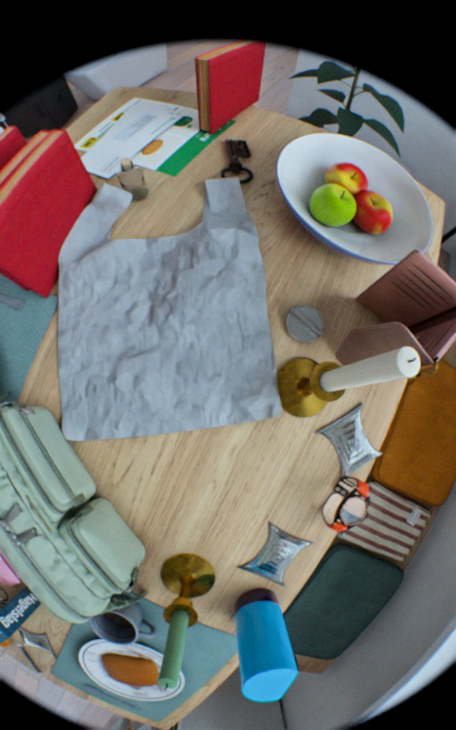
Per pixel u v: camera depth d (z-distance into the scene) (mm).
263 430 458
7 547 271
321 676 748
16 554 273
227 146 460
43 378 462
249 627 349
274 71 1286
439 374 721
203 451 457
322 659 729
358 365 243
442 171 792
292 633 698
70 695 1149
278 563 439
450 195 885
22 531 285
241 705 728
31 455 331
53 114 1092
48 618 446
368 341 352
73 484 381
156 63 1149
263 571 446
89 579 307
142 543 452
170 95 484
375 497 718
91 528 345
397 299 381
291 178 424
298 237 467
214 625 446
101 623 411
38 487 322
